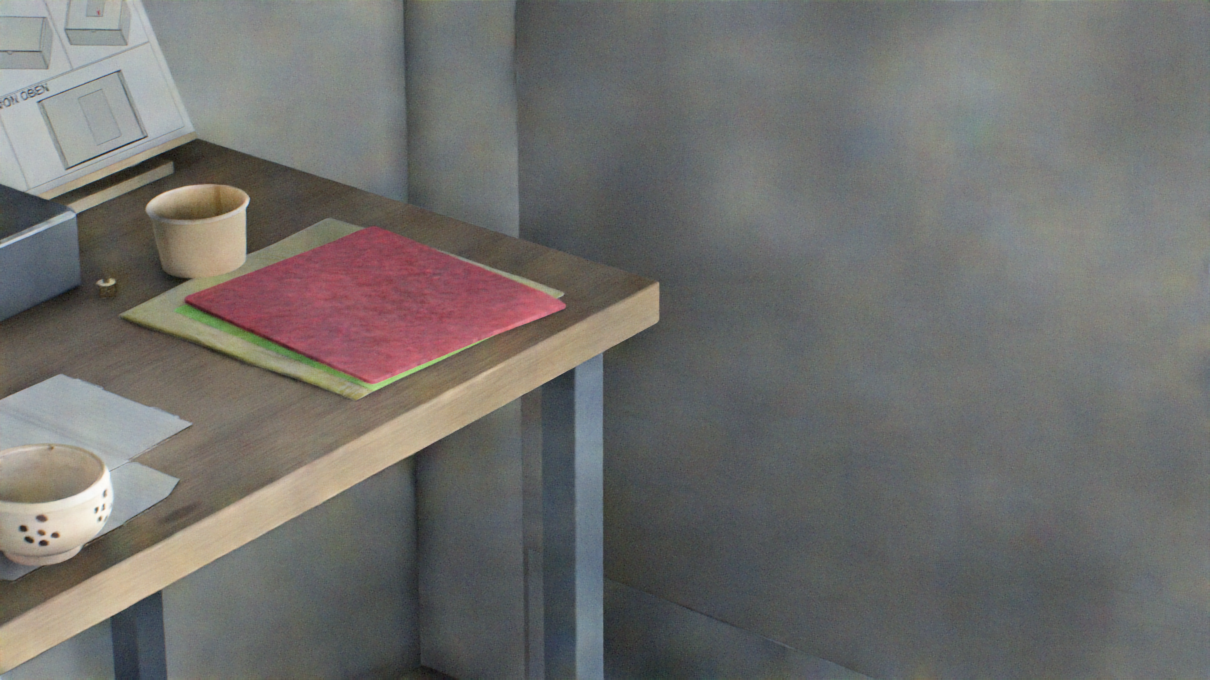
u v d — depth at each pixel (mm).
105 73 3203
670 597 3700
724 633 3666
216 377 2817
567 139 3568
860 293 3392
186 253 2983
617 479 3690
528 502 3788
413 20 3723
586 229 3594
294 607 3848
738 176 3440
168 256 2995
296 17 3589
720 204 3467
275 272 2995
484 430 3871
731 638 3662
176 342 2880
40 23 3160
